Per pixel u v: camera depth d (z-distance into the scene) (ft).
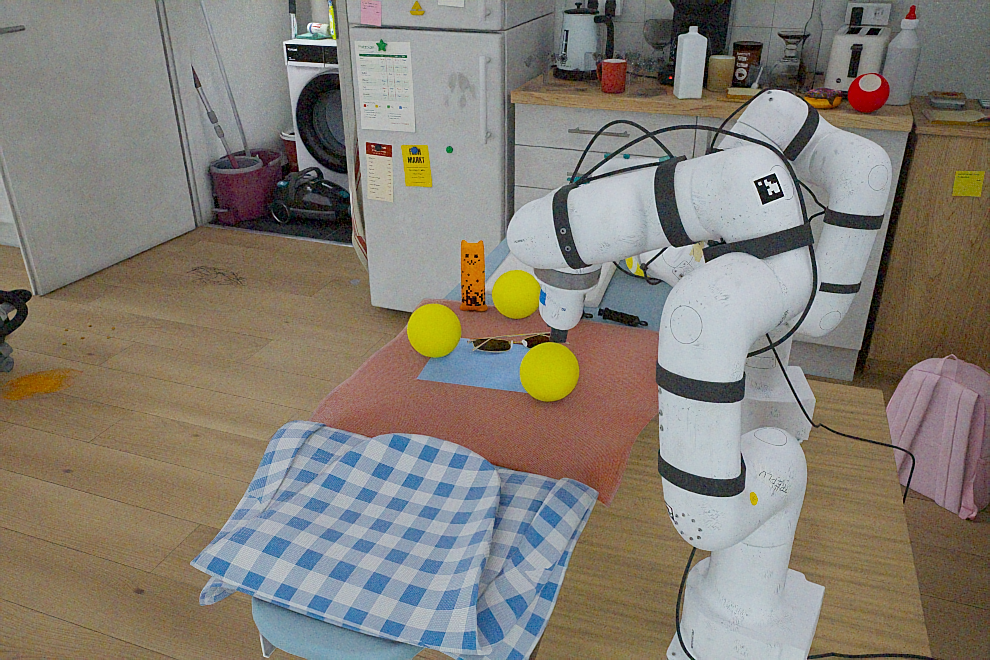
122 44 11.871
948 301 8.761
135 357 9.963
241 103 14.755
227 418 8.768
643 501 3.894
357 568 2.533
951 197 8.322
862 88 7.723
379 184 10.014
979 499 7.211
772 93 3.633
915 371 7.240
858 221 3.538
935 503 7.450
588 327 4.048
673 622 3.240
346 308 11.126
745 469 2.441
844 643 3.142
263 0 14.876
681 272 3.745
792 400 4.207
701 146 8.615
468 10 8.724
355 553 2.592
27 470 7.984
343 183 14.547
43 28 10.756
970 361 8.947
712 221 2.499
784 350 4.175
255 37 14.830
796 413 4.221
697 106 8.330
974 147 8.061
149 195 12.832
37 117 10.920
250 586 2.491
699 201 2.493
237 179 13.790
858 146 3.512
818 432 4.387
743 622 2.913
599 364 3.726
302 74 13.908
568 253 2.737
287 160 16.322
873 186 3.495
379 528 2.711
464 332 4.013
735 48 8.927
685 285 2.303
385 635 2.334
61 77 11.118
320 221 14.179
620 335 3.971
